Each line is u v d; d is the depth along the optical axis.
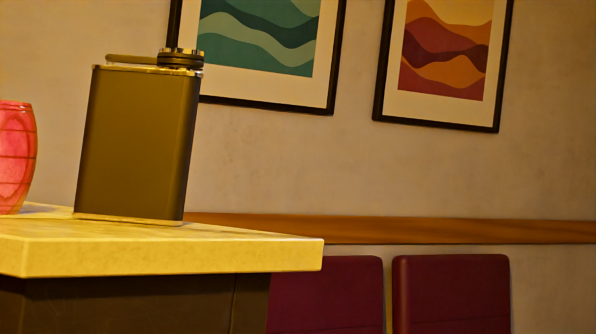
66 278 0.765
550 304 3.925
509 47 3.656
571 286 4.006
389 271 3.342
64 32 2.538
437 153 3.451
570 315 4.015
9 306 0.753
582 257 4.040
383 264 3.322
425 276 3.320
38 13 2.490
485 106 3.581
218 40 2.829
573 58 3.907
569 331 4.019
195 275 0.841
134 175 0.938
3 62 2.442
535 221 3.803
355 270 3.119
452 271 3.407
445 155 3.478
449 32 3.434
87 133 0.943
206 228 0.942
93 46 2.592
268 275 0.891
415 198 3.397
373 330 3.152
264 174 2.978
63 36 2.537
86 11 2.573
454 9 3.442
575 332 4.045
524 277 3.808
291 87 3.009
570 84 3.907
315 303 3.006
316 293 3.011
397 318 3.262
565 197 3.938
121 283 0.796
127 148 0.939
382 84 3.231
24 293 0.745
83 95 2.584
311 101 3.063
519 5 3.675
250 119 2.930
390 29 3.236
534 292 3.854
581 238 4.001
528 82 3.740
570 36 3.885
